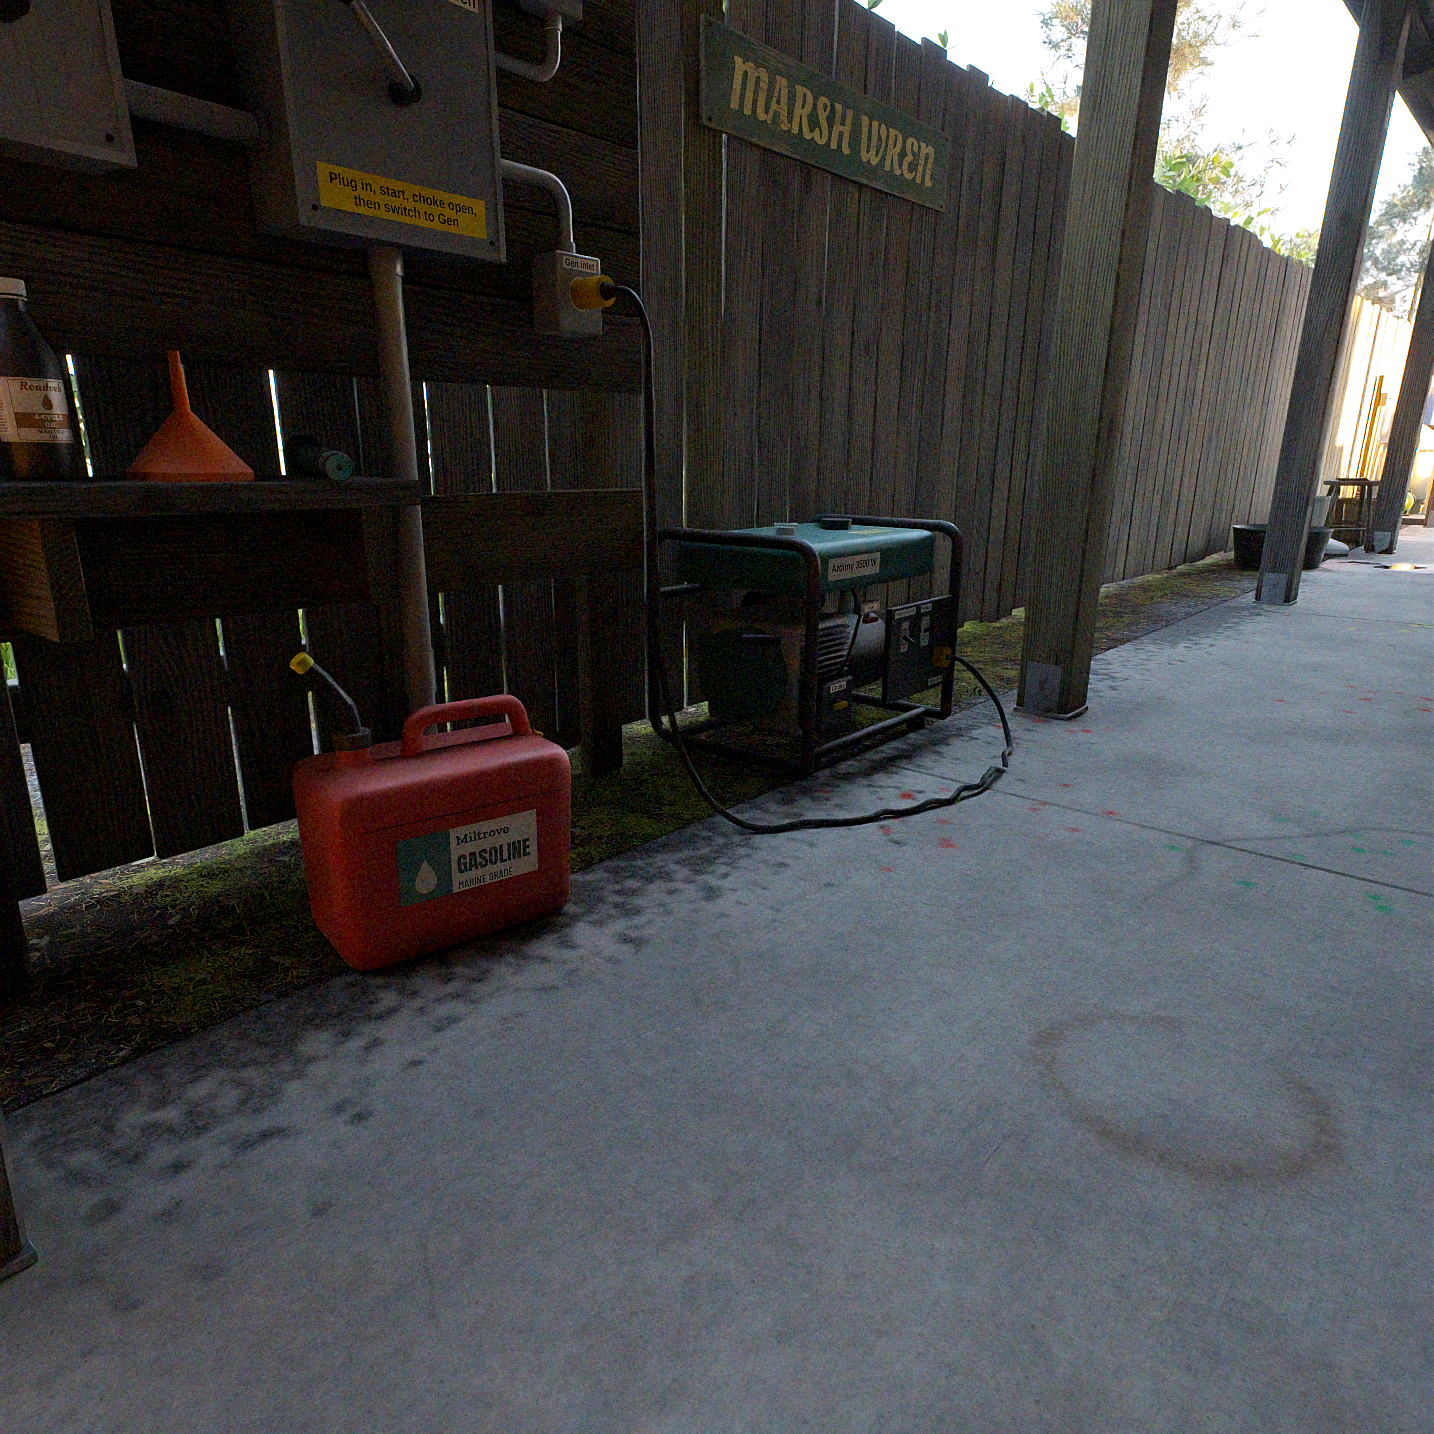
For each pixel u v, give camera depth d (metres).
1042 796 2.010
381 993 1.277
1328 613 4.221
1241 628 3.873
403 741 1.356
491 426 1.931
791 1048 1.166
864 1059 1.147
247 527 1.414
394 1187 0.950
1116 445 2.470
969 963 1.361
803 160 2.450
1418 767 2.218
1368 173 3.944
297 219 1.277
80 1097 1.082
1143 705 2.722
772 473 2.614
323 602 1.520
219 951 1.381
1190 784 2.091
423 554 1.562
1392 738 2.434
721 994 1.278
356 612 1.778
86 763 1.495
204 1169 0.975
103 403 1.426
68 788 1.483
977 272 3.237
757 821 1.862
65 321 1.212
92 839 1.521
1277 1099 1.093
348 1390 0.754
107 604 1.299
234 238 1.335
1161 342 4.644
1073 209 2.311
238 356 1.364
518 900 1.407
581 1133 1.022
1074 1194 0.950
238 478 1.233
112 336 1.250
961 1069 1.132
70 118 1.102
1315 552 5.653
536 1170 0.971
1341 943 1.434
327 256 1.431
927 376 3.120
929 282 3.024
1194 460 5.376
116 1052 1.158
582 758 2.110
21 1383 0.766
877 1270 0.860
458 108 1.416
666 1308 0.821
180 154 1.273
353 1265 0.863
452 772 1.315
